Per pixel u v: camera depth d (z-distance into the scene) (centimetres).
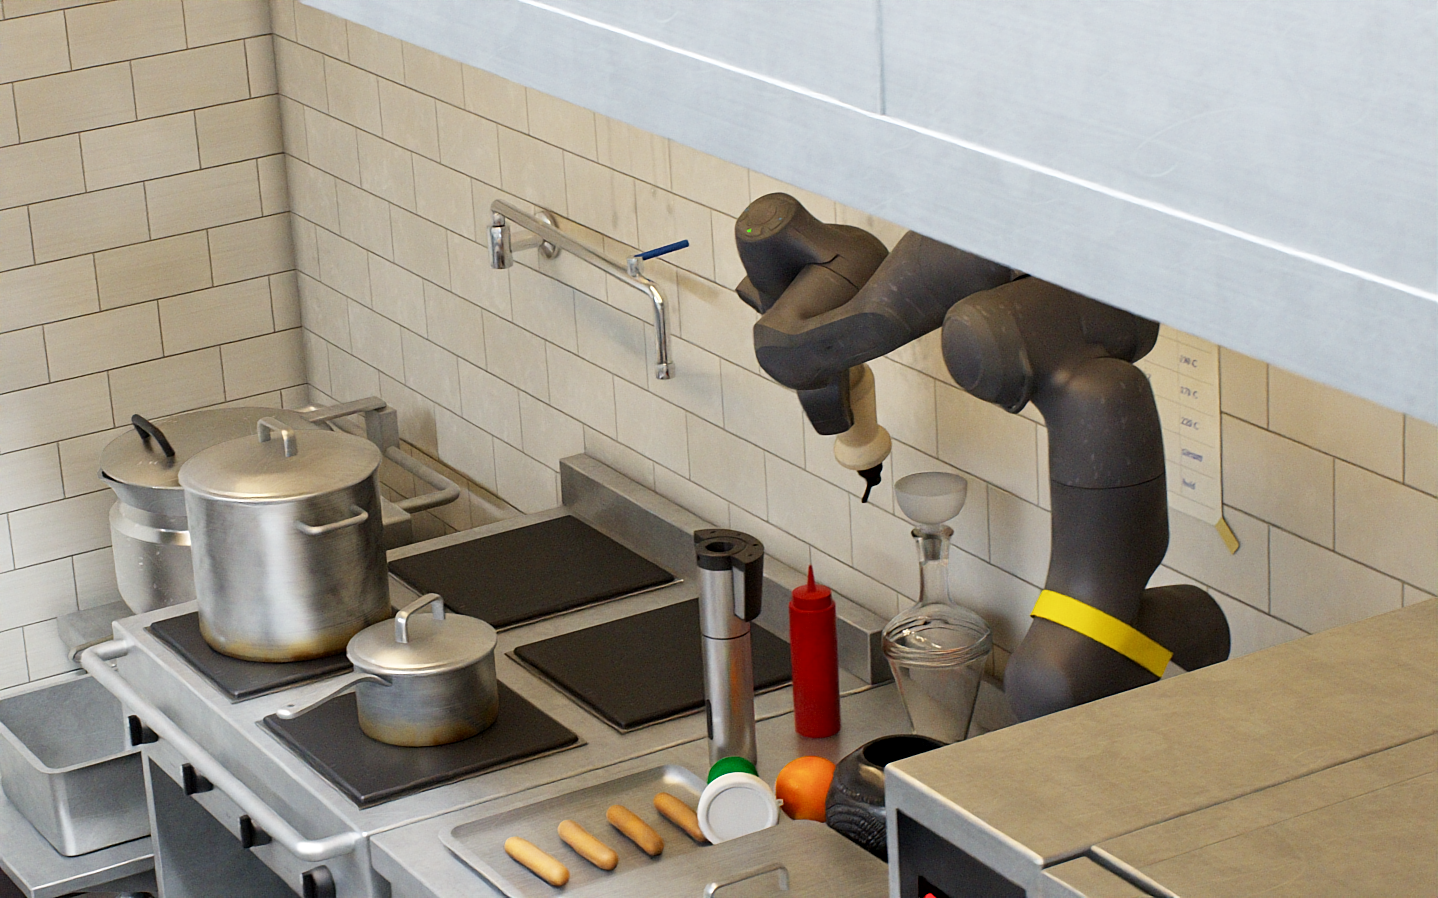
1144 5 169.1
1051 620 328.4
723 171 437.4
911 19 188.1
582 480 483.7
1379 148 155.7
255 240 570.9
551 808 393.0
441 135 512.0
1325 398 338.6
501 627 449.2
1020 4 178.5
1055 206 179.1
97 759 508.0
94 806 510.4
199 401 573.8
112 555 573.8
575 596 455.0
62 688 536.4
